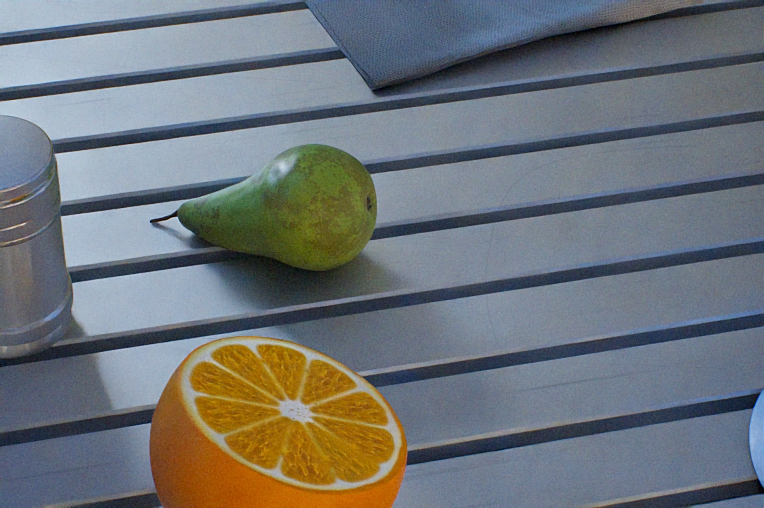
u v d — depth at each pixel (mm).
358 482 751
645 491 837
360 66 1037
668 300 922
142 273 926
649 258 946
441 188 975
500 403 872
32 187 826
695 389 881
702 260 955
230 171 981
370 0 1084
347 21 1069
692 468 847
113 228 948
